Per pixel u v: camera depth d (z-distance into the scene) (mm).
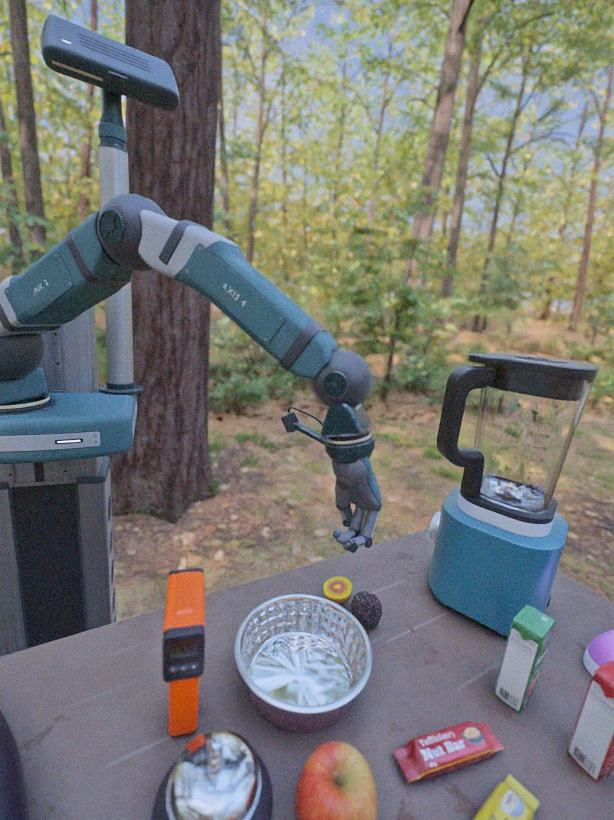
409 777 401
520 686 479
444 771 409
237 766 359
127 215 496
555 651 585
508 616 583
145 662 511
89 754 405
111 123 720
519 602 574
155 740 423
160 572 1914
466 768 422
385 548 805
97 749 410
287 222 39808
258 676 501
